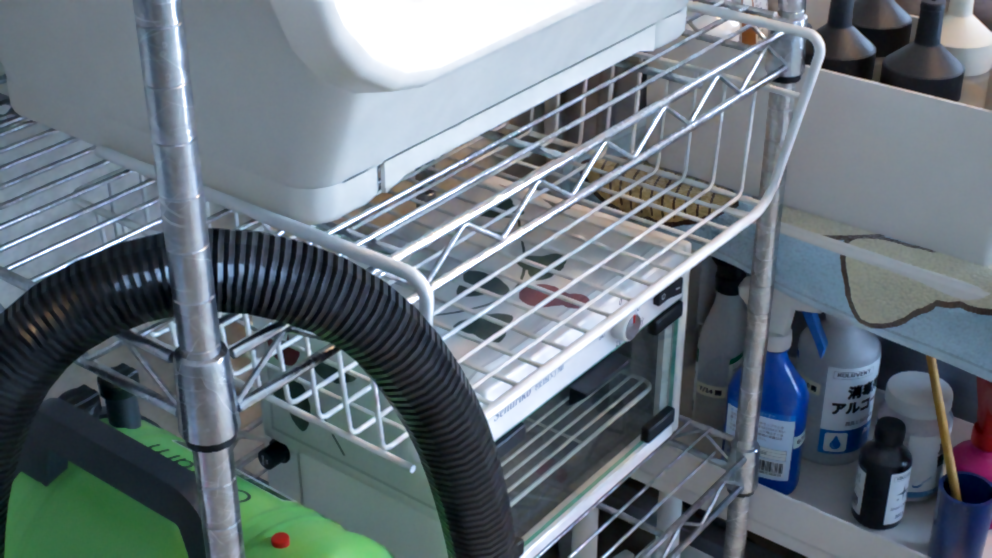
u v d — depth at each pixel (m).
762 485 1.276
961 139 1.048
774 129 1.075
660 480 1.360
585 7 0.754
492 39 0.697
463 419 0.709
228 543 0.695
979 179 1.053
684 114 1.194
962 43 1.121
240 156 0.765
